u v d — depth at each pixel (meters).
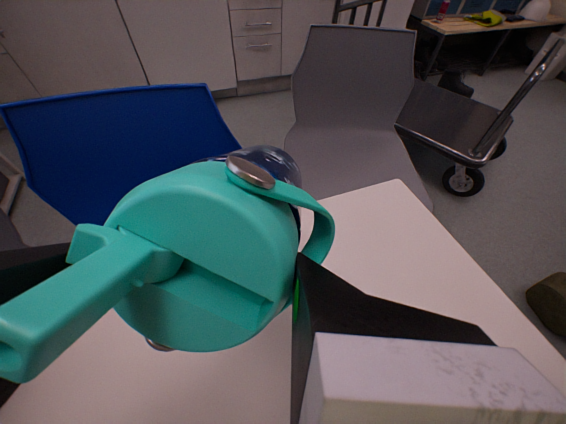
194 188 0.071
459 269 0.337
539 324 1.012
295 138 0.931
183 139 0.544
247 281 0.080
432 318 0.054
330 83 0.869
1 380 0.058
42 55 1.378
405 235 0.367
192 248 0.076
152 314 0.085
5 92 1.436
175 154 0.564
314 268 0.083
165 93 0.476
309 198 0.101
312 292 0.062
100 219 0.588
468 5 2.202
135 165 0.552
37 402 0.229
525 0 2.386
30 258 0.064
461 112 1.474
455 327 0.052
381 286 0.316
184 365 0.252
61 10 1.280
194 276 0.094
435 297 0.311
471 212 1.372
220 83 1.829
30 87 1.460
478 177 1.290
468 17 2.189
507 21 2.227
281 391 0.243
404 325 0.051
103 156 0.513
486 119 1.439
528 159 1.702
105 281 0.057
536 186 1.534
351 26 0.759
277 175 0.119
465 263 0.343
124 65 1.547
